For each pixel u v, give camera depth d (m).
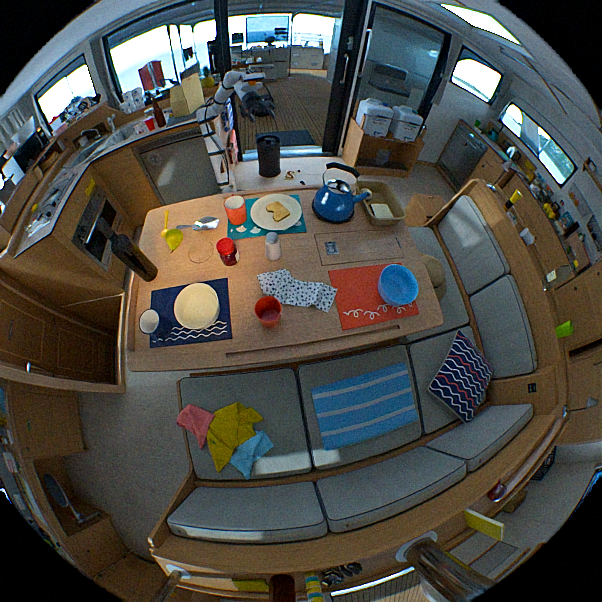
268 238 0.657
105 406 1.092
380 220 0.778
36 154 0.556
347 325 0.673
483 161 1.512
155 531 0.275
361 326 0.676
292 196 0.872
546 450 0.300
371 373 0.913
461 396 0.781
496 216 0.824
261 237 0.788
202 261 0.740
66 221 0.756
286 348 0.656
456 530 0.248
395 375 0.908
